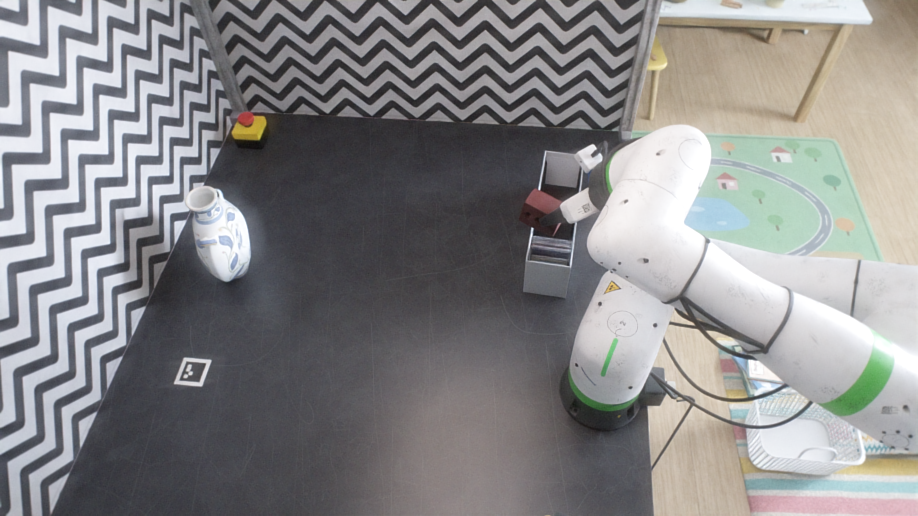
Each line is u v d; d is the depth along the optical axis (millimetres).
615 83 1541
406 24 1471
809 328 804
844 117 3000
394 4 1432
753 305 815
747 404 2148
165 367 1276
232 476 1142
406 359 1276
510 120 1669
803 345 804
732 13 2525
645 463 1140
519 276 1390
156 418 1211
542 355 1274
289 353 1289
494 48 1498
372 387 1241
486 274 1395
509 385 1237
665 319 1065
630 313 1032
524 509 1097
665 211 827
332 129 1686
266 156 1631
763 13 2522
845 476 1993
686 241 818
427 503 1107
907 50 3307
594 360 1020
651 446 2076
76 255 1134
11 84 957
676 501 1969
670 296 834
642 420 1188
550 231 1231
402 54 1538
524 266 1406
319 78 1622
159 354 1294
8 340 988
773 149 2874
